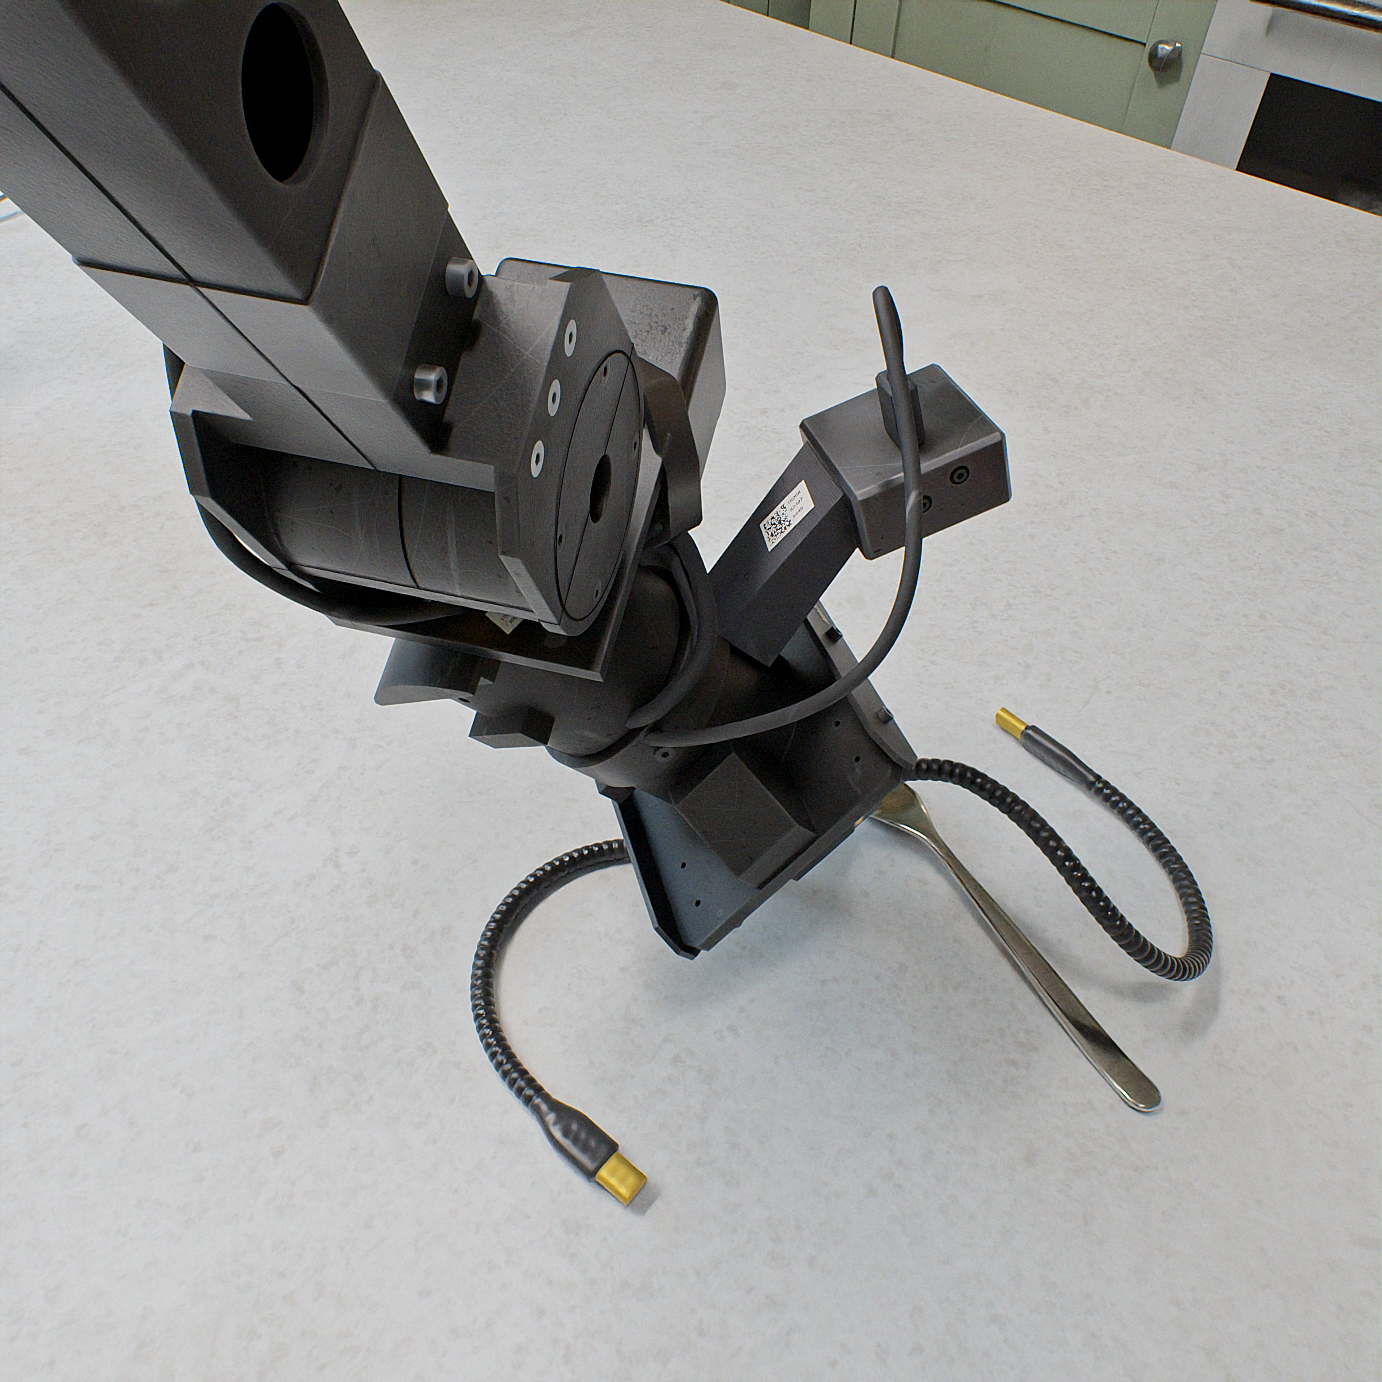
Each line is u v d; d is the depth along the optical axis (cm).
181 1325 32.4
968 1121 36.9
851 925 41.8
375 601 27.8
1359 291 76.9
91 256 14.7
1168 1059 38.6
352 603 27.6
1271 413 66.4
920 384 31.8
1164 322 73.5
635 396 24.6
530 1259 33.7
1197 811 46.0
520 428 18.8
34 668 49.7
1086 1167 36.0
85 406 63.6
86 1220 34.2
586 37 108.3
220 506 20.9
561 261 77.3
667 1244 34.1
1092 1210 35.1
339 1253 33.7
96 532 56.2
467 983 39.8
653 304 30.4
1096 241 81.3
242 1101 36.8
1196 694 50.5
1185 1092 37.8
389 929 41.2
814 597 32.3
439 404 18.7
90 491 58.4
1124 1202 35.3
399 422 17.8
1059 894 43.0
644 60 104.5
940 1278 33.7
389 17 110.3
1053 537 58.0
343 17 14.0
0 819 44.2
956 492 30.2
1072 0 140.4
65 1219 34.2
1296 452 63.7
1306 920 42.6
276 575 24.3
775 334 71.3
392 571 22.7
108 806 44.7
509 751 47.2
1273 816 45.9
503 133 92.0
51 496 58.0
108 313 70.7
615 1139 36.2
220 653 50.7
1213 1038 39.2
